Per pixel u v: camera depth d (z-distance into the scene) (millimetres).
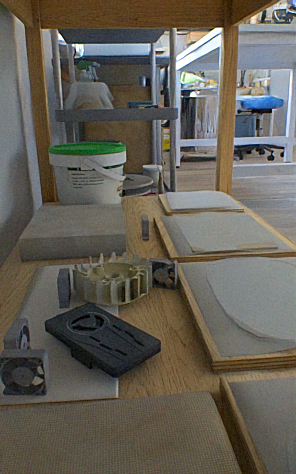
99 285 627
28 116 1430
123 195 1608
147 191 1685
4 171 1070
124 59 2143
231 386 440
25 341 514
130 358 475
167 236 937
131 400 436
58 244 852
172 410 417
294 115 3289
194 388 466
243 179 2795
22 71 1364
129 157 2377
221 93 1338
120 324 548
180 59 2798
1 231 1013
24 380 452
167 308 646
